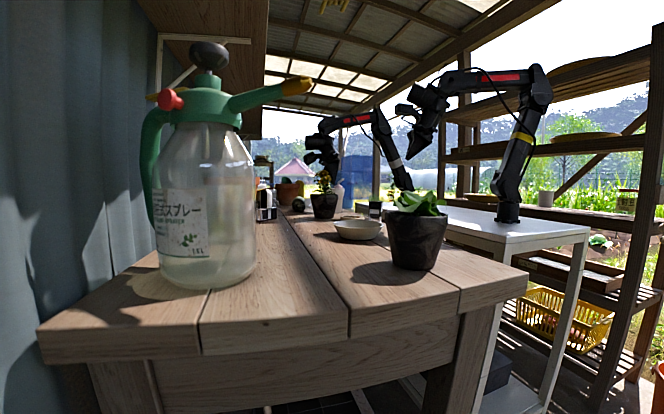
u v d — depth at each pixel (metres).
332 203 0.797
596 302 0.827
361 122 1.035
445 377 0.350
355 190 3.840
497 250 0.484
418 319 0.256
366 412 0.731
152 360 0.217
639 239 0.701
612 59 0.740
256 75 0.588
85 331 0.164
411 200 0.344
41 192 0.185
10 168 0.149
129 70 0.333
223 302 0.229
